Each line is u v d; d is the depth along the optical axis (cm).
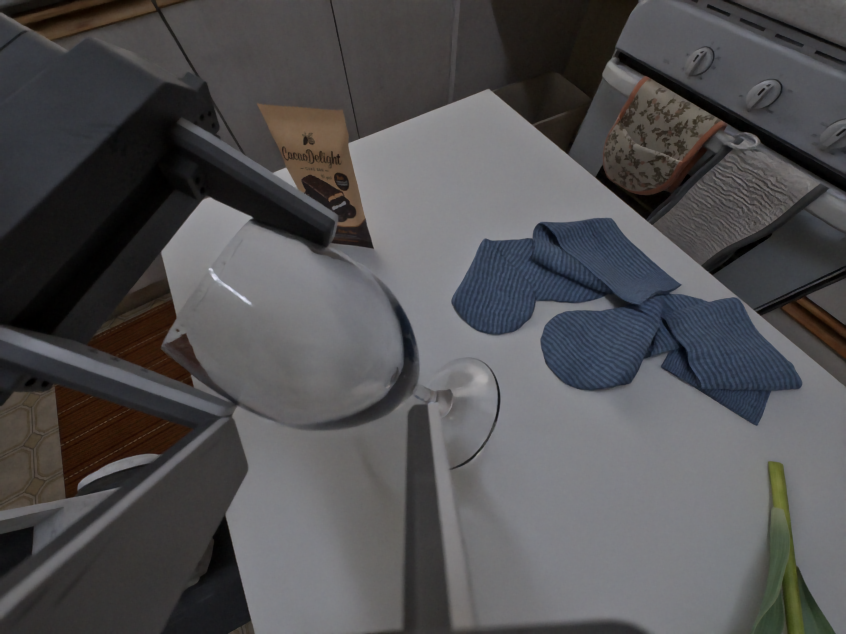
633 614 24.7
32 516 35.0
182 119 10.6
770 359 31.1
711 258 64.0
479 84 121.5
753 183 52.8
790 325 62.9
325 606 25.6
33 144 8.0
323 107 101.1
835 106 45.0
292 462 30.4
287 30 81.7
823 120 46.5
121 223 11.4
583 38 126.2
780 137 51.1
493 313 36.0
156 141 10.3
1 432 110.2
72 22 63.6
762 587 25.1
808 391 31.4
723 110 57.6
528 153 48.1
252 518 28.5
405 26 95.3
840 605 24.4
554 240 40.1
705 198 59.5
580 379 32.4
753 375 30.6
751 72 50.4
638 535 26.8
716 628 24.1
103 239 11.0
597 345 33.6
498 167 47.0
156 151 10.5
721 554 26.1
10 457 106.4
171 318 127.0
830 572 25.3
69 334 10.7
